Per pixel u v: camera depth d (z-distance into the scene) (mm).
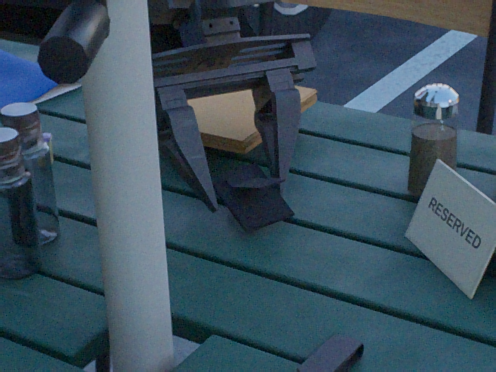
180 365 603
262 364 601
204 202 753
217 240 735
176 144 731
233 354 611
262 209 747
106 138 544
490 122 1355
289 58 775
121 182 555
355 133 898
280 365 599
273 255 714
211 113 857
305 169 836
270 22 1527
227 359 606
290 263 703
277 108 755
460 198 682
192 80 747
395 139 884
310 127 913
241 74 762
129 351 604
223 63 787
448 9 1365
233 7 736
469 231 668
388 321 636
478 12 1334
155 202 570
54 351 624
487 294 660
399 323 634
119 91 531
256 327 635
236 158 866
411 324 632
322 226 750
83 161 865
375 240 729
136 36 525
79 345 625
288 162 761
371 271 690
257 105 792
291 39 772
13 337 641
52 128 931
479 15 1334
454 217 684
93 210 784
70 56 422
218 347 618
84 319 650
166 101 735
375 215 761
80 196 806
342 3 1468
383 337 621
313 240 731
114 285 587
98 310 659
